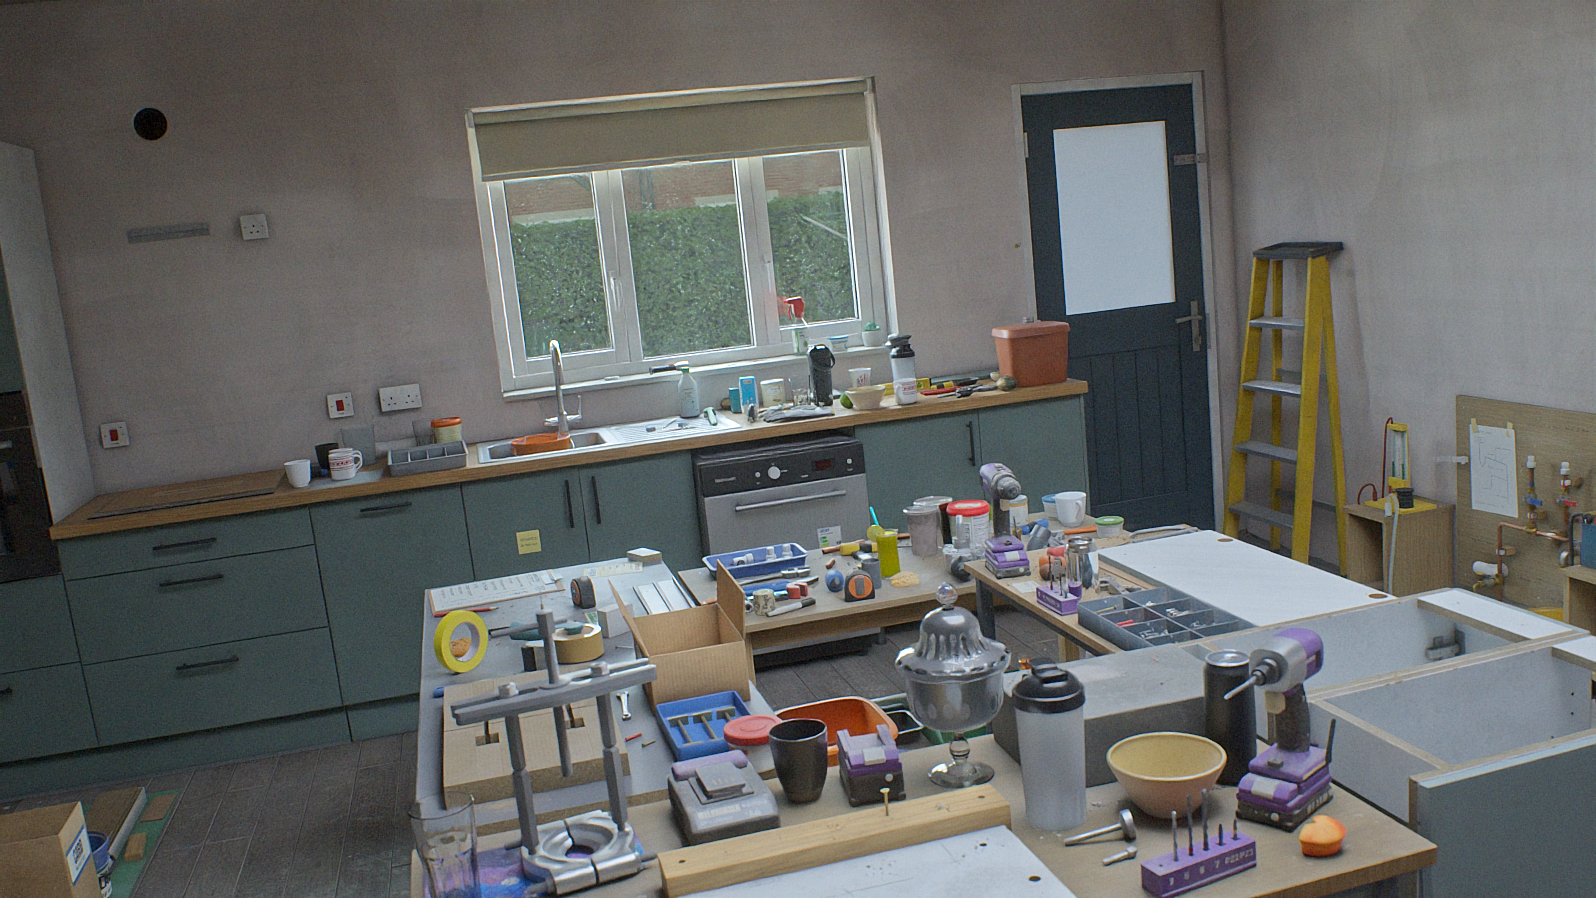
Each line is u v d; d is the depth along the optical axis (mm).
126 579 4239
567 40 4904
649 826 1798
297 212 4751
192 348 4726
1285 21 5149
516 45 4861
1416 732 1913
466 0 4793
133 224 4615
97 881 3304
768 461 4609
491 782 1984
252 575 4339
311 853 3698
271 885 3521
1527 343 4186
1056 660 4656
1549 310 4077
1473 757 1948
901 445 4853
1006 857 1572
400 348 4912
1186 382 5791
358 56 4727
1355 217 4924
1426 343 4648
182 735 4398
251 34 4624
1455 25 4278
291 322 4800
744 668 2296
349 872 3558
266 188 4712
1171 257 5698
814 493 4673
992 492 2875
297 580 4379
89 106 4523
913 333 5415
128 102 4553
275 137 4695
